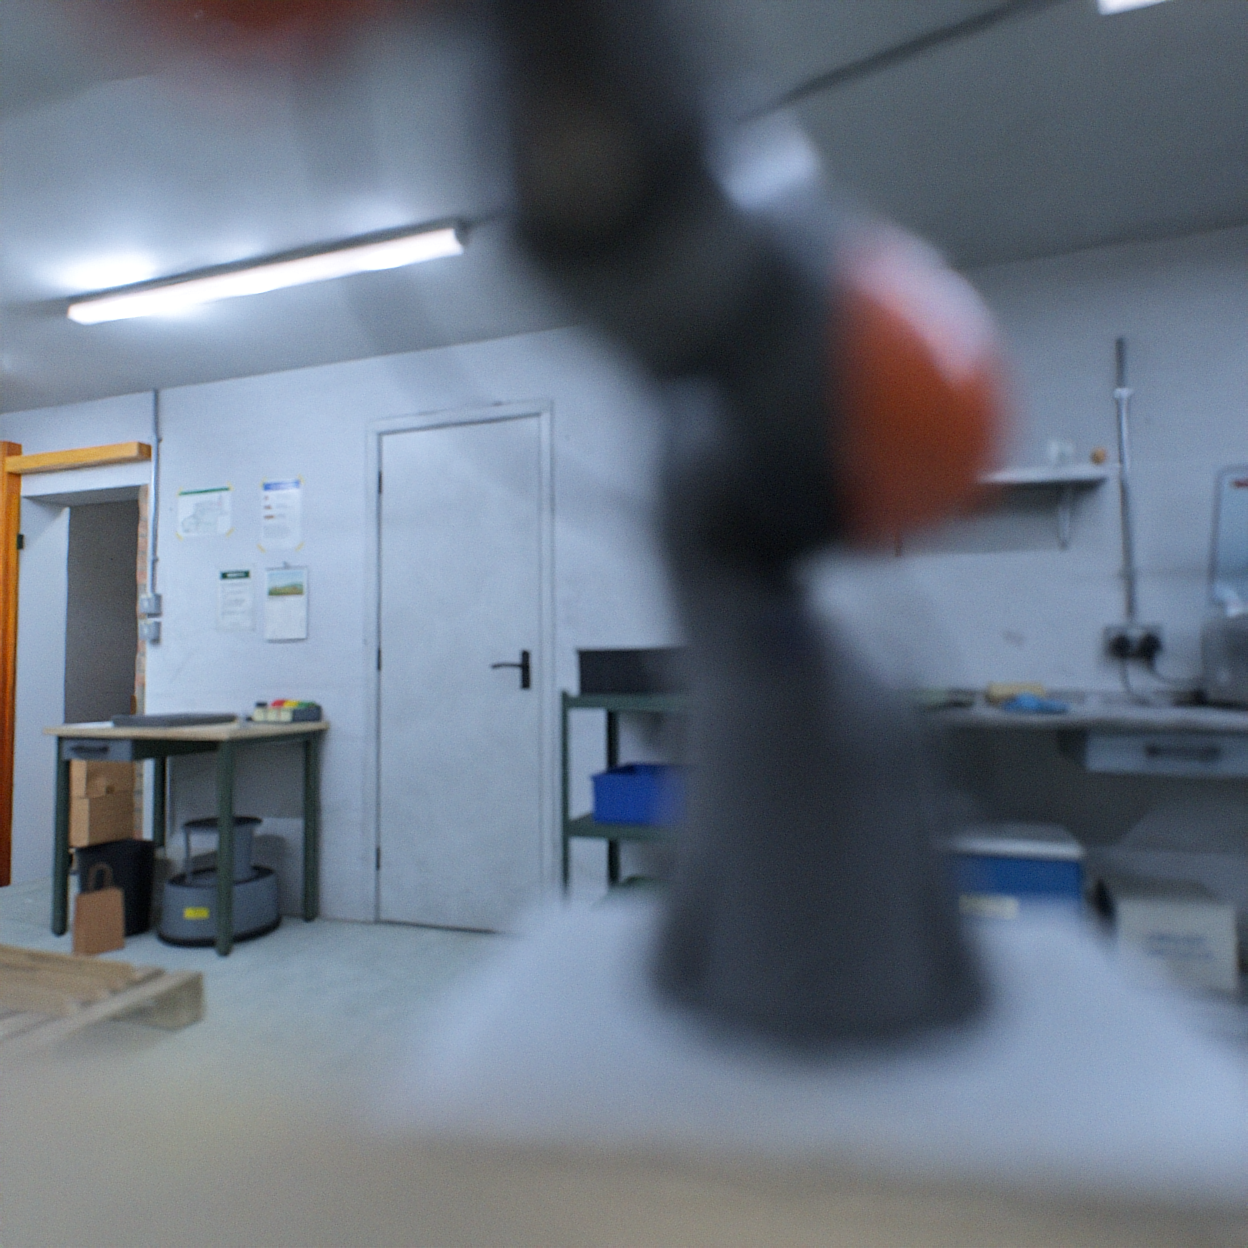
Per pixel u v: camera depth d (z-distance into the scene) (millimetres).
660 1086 424
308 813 3435
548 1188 160
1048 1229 146
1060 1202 154
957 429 472
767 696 504
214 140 2075
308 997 2619
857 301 428
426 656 3389
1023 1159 365
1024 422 2698
